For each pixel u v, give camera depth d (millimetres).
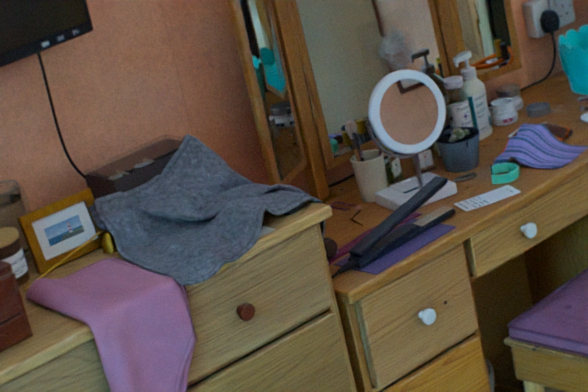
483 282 3791
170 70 3155
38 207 3006
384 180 3302
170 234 2854
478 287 3782
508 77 3781
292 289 2827
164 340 2625
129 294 2608
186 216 2842
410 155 3205
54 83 2989
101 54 3047
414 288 3022
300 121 3312
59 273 2802
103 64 3053
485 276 3792
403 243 3050
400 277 2995
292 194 2846
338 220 3255
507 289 3850
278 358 2830
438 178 3118
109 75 3066
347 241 3137
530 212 3203
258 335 2792
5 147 2941
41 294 2663
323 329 2889
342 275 2983
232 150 3284
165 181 2914
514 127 3563
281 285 2810
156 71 3134
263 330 2798
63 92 3005
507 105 3575
